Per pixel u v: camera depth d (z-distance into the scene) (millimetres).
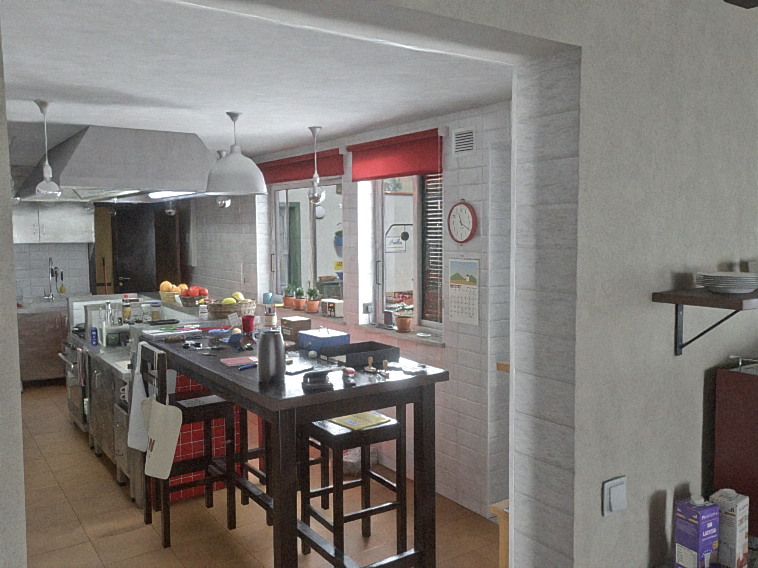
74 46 2609
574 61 1467
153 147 4740
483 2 1284
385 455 4934
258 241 6650
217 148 5892
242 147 5827
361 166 4947
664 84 1631
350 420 3455
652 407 1682
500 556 2023
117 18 2263
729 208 1827
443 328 4299
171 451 3685
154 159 4718
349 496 4397
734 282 1570
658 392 1692
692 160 1716
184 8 2160
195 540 3804
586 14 1452
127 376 4275
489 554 3614
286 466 2678
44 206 7504
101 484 4654
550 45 1436
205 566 3513
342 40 2528
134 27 2362
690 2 1665
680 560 1636
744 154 1852
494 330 3990
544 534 1605
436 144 4224
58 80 3201
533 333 1605
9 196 854
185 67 2941
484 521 4014
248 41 2536
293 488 2702
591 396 1541
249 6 1171
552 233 1537
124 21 2295
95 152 4507
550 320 1555
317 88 3387
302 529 3378
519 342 1640
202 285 7998
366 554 3620
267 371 2868
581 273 1494
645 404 1664
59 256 7920
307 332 3684
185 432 4362
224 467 4260
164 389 3654
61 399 6986
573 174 1480
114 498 4410
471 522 4001
